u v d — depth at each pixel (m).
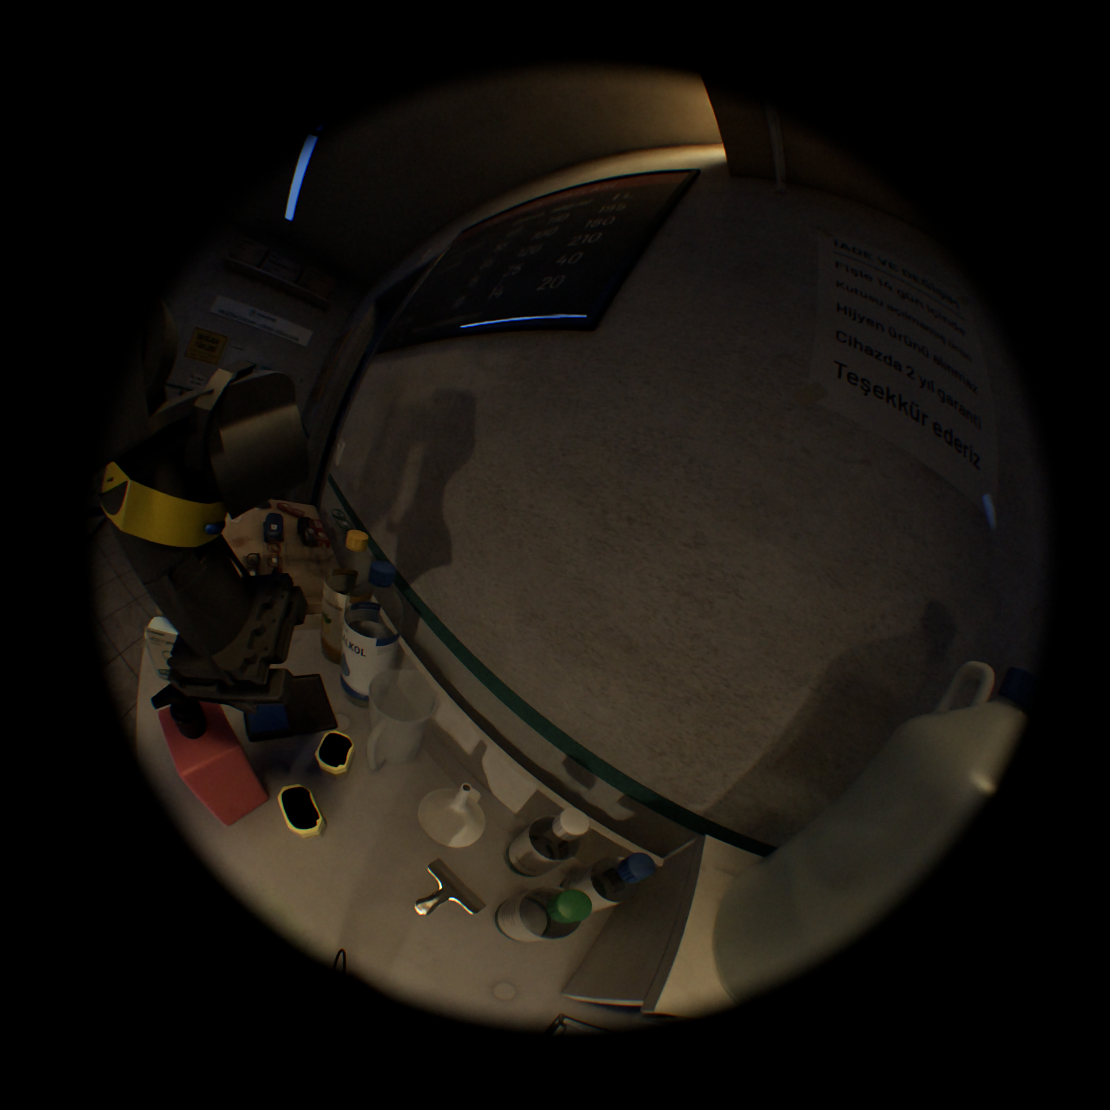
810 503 0.202
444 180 0.511
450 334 0.461
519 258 0.410
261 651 0.085
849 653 0.171
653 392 0.278
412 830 0.193
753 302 0.220
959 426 0.095
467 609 0.380
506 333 0.398
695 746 0.230
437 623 0.411
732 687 0.223
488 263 0.465
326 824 0.133
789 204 0.154
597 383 0.311
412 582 0.451
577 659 0.299
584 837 0.235
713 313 0.245
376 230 0.834
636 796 0.249
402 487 0.492
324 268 1.128
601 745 0.276
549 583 0.321
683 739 0.237
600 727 0.279
